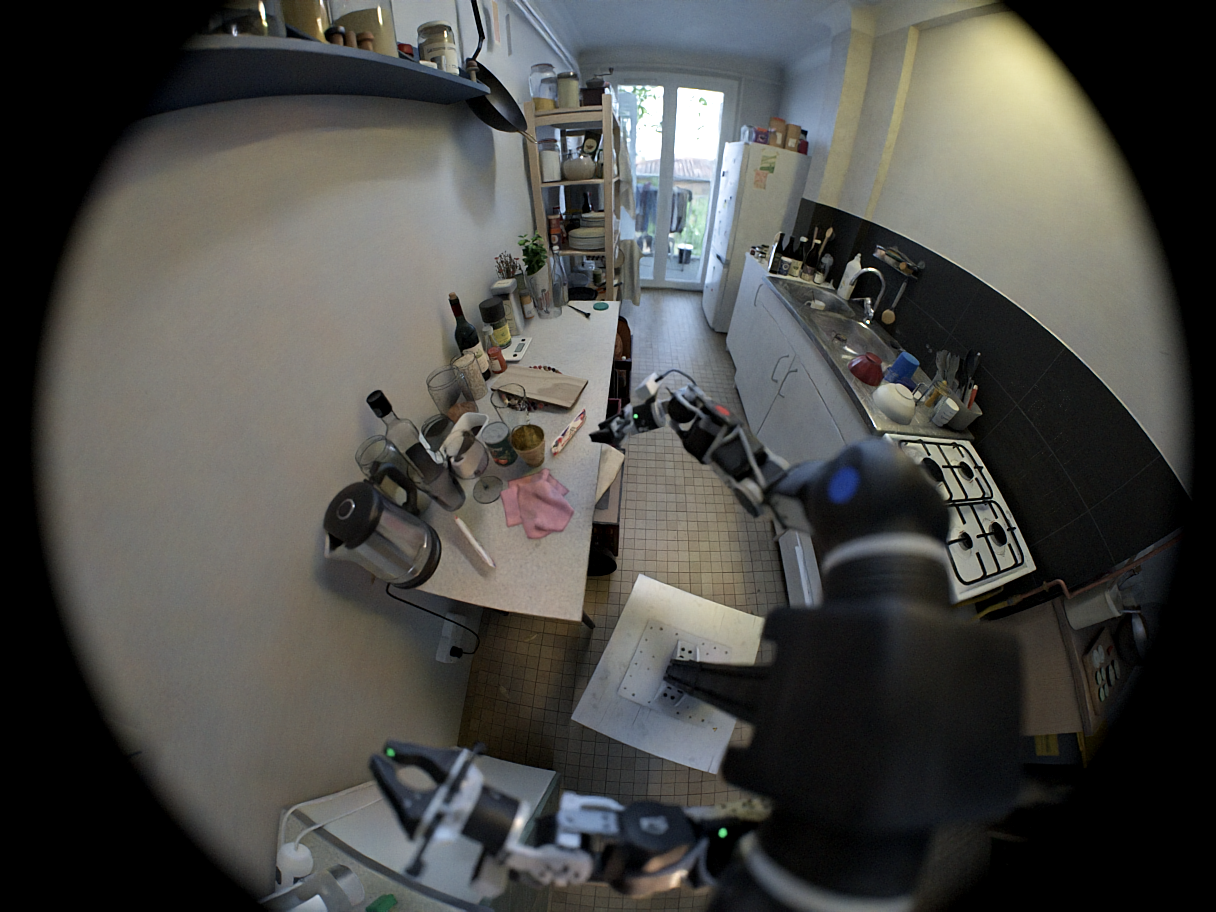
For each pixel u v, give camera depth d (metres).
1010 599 0.384
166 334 0.120
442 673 0.732
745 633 0.688
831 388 0.916
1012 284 0.418
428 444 0.660
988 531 0.439
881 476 0.156
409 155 0.458
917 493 0.138
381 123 0.342
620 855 0.121
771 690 0.146
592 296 1.786
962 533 0.437
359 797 0.245
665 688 0.560
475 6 0.323
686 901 0.330
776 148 1.329
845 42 0.519
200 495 0.181
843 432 0.845
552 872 0.102
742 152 1.407
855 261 1.167
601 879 0.110
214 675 0.134
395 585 0.483
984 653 0.059
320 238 0.326
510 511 0.636
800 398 1.137
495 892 0.079
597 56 1.418
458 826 0.113
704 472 1.603
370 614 0.496
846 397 0.830
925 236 0.744
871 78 0.595
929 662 0.066
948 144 0.451
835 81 0.729
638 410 0.562
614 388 1.673
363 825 0.179
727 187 1.772
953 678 0.058
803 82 1.146
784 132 1.289
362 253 0.433
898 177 0.775
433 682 0.676
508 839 0.116
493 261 1.020
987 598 0.473
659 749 0.506
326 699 0.315
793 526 0.308
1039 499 0.369
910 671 0.067
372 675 0.454
